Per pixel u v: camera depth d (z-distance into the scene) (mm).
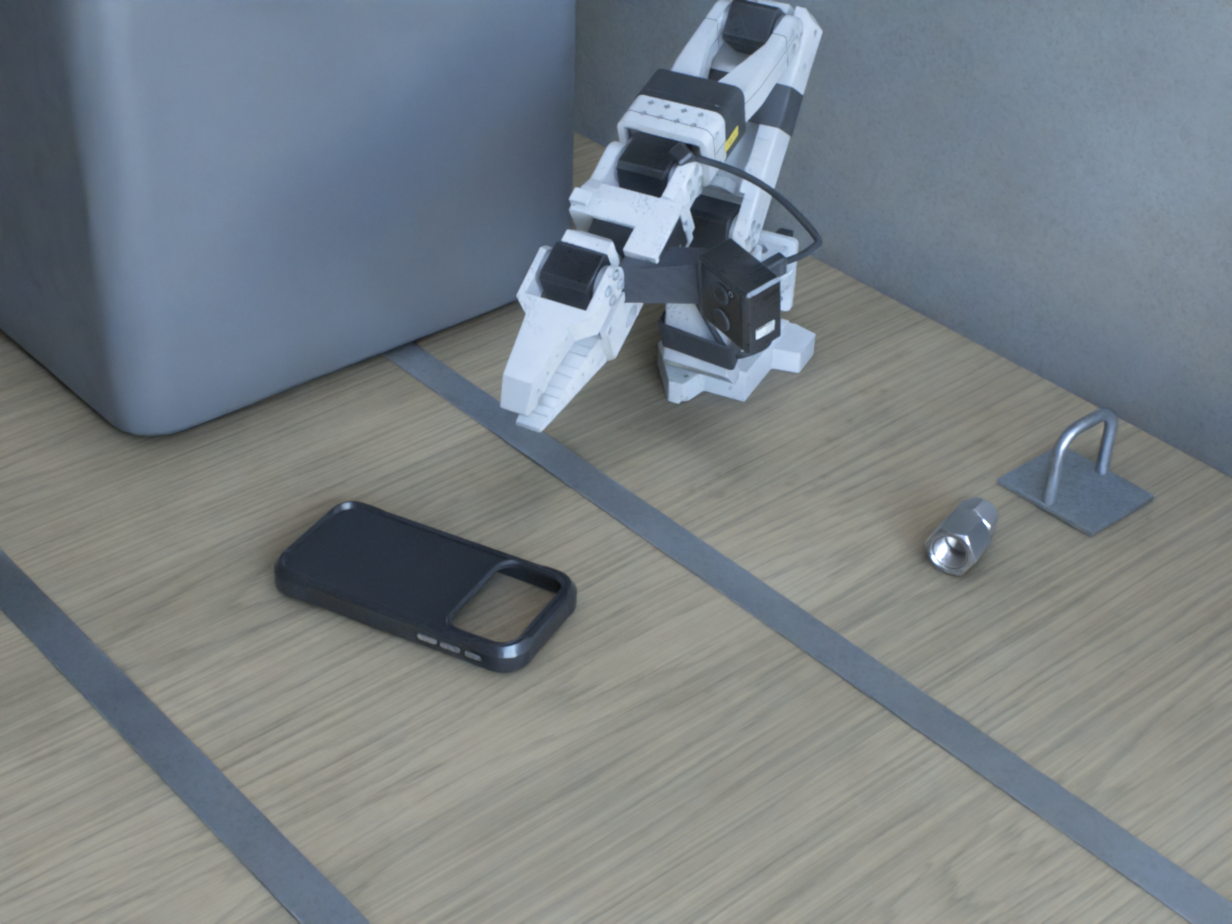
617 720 986
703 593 1073
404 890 887
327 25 1110
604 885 893
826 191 1438
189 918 870
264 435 1188
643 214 1024
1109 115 1221
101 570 1074
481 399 1226
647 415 1219
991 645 1044
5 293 1232
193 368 1157
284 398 1223
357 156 1167
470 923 872
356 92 1145
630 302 1029
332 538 1079
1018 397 1250
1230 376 1220
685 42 1500
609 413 1220
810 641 1040
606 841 916
